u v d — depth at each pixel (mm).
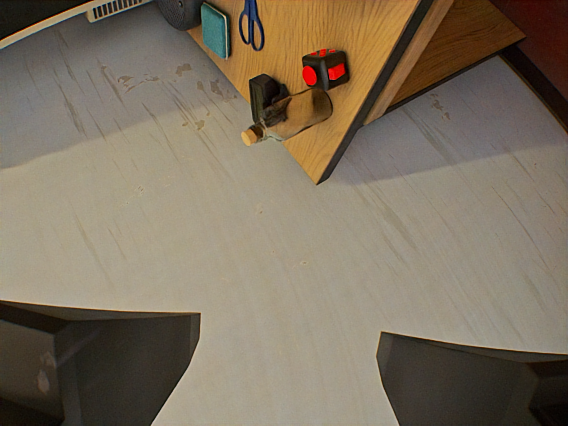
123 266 471
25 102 547
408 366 103
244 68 528
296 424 424
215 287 480
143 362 90
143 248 485
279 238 520
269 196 544
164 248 490
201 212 518
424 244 552
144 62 613
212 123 581
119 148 539
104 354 73
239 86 566
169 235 498
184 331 115
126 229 492
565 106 766
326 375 454
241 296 480
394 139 626
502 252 570
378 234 546
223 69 580
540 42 765
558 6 670
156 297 462
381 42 315
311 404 436
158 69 611
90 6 496
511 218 602
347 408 440
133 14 660
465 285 534
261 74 472
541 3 705
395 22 291
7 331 57
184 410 412
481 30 736
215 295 475
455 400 77
